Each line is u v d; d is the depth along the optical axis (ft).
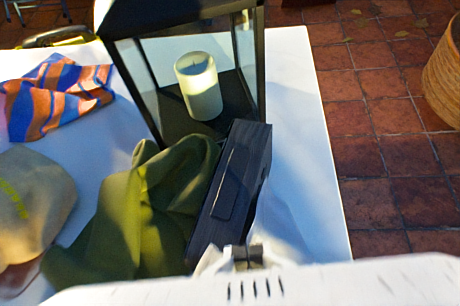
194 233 0.847
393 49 5.047
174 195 1.172
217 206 0.876
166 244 1.096
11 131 1.505
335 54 5.136
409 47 5.032
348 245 1.059
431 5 5.578
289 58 1.628
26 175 1.249
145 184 1.121
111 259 0.992
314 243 1.075
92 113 1.562
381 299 0.377
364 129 4.222
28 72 1.807
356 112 4.403
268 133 1.011
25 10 7.133
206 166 1.110
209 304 0.406
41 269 1.081
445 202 3.528
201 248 0.822
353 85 4.701
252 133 1.018
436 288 0.385
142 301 0.429
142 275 1.066
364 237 3.410
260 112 1.205
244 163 0.947
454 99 4.195
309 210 1.145
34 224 1.186
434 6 5.552
